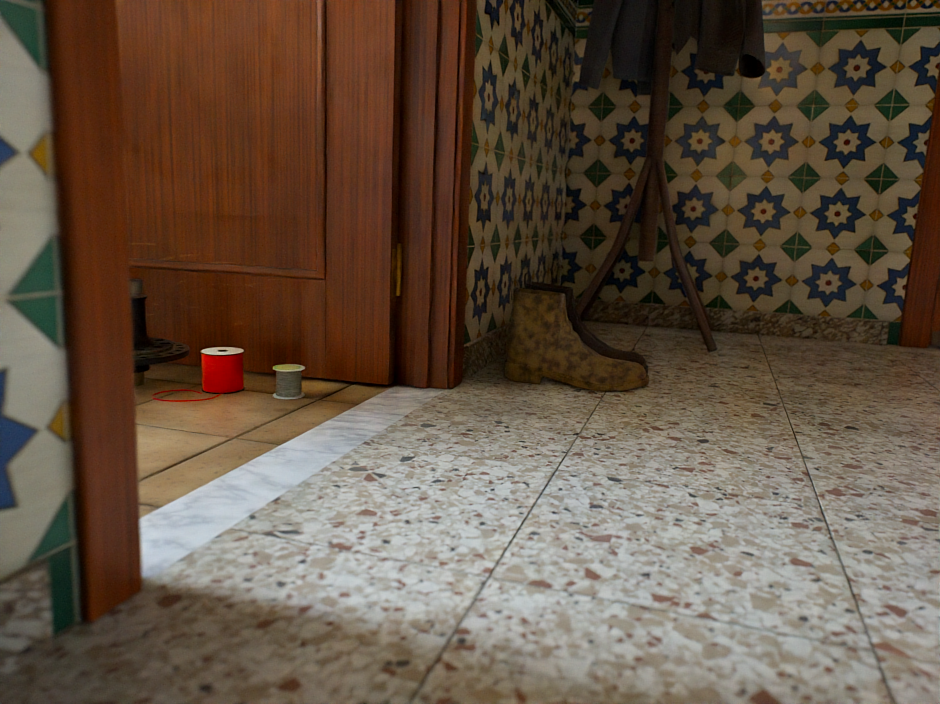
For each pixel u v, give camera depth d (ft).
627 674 1.898
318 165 4.603
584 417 4.257
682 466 3.489
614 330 7.500
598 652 1.987
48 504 1.900
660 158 6.759
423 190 4.572
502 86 5.369
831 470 3.521
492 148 5.269
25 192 1.756
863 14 6.884
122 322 2.024
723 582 2.396
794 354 6.546
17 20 1.699
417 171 4.605
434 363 4.777
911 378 5.716
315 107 4.552
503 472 3.313
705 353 6.424
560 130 7.400
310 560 2.430
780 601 2.293
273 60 4.565
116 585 2.096
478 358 5.299
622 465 3.469
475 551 2.539
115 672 1.829
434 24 4.388
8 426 1.770
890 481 3.405
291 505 2.865
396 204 4.621
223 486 3.028
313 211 4.667
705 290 7.680
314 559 2.438
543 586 2.323
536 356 5.000
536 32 6.140
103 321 1.960
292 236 4.729
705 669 1.934
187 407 4.146
